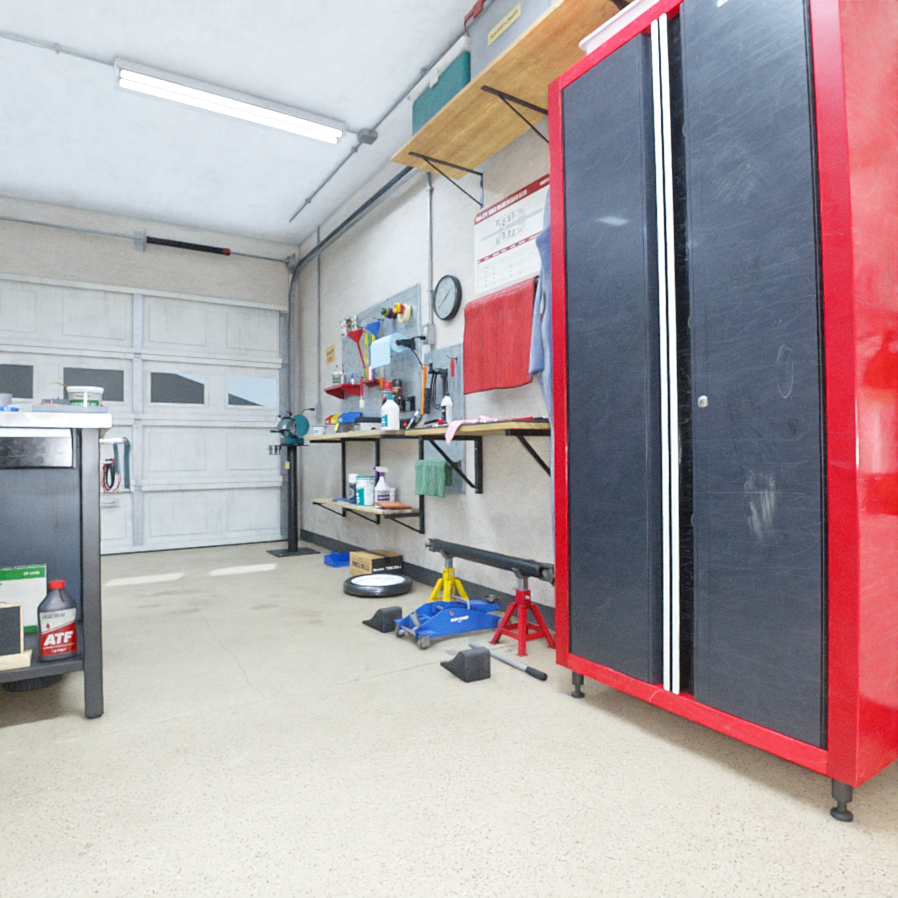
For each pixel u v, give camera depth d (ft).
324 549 15.975
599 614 5.650
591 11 6.183
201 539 16.437
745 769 4.593
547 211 6.636
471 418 10.205
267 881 3.416
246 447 17.114
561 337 6.085
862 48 3.935
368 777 4.579
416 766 4.743
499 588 9.535
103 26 8.544
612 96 5.478
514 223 9.178
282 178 13.642
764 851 3.611
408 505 11.626
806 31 3.965
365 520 13.954
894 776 4.399
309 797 4.302
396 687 6.399
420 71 9.766
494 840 3.796
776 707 4.184
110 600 10.310
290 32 8.825
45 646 5.477
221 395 16.760
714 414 4.620
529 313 8.389
